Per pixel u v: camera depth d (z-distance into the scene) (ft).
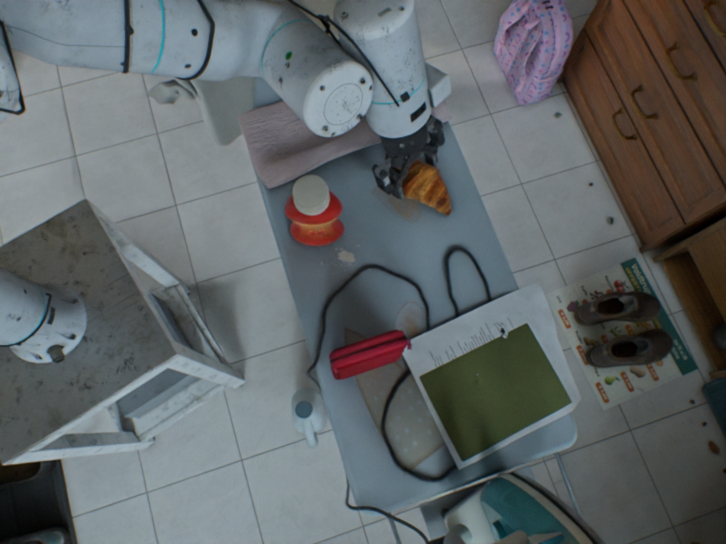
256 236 6.222
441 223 3.144
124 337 3.503
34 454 3.483
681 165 5.100
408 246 3.103
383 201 3.176
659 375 5.855
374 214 3.153
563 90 6.790
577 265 6.179
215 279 6.079
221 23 2.021
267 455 5.587
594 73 5.966
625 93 5.547
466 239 3.119
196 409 5.700
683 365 5.886
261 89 3.367
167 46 1.928
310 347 2.950
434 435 2.826
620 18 5.291
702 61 4.512
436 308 3.008
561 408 2.865
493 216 6.326
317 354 2.889
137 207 6.297
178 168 6.436
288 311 5.993
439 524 2.757
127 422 5.182
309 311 2.994
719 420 5.650
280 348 5.887
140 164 6.444
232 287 6.057
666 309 6.055
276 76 2.215
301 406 4.752
